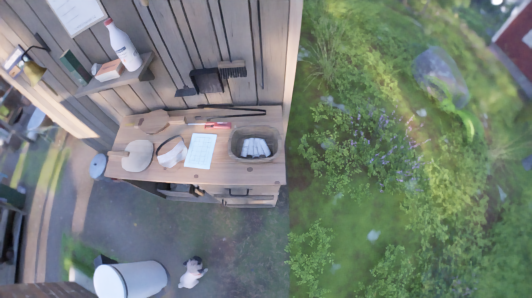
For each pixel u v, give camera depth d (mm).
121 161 872
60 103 858
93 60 622
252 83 837
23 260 1103
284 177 774
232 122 922
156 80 800
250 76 797
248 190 856
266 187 821
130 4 436
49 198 1620
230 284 1216
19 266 1036
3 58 356
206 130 912
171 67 734
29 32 336
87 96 850
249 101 957
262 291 1176
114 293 695
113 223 1474
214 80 754
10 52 355
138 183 1129
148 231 1438
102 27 486
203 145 871
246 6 501
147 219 1490
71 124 1121
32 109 2947
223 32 593
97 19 444
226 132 897
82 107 935
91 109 967
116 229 1447
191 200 1474
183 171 820
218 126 892
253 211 1479
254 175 788
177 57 687
